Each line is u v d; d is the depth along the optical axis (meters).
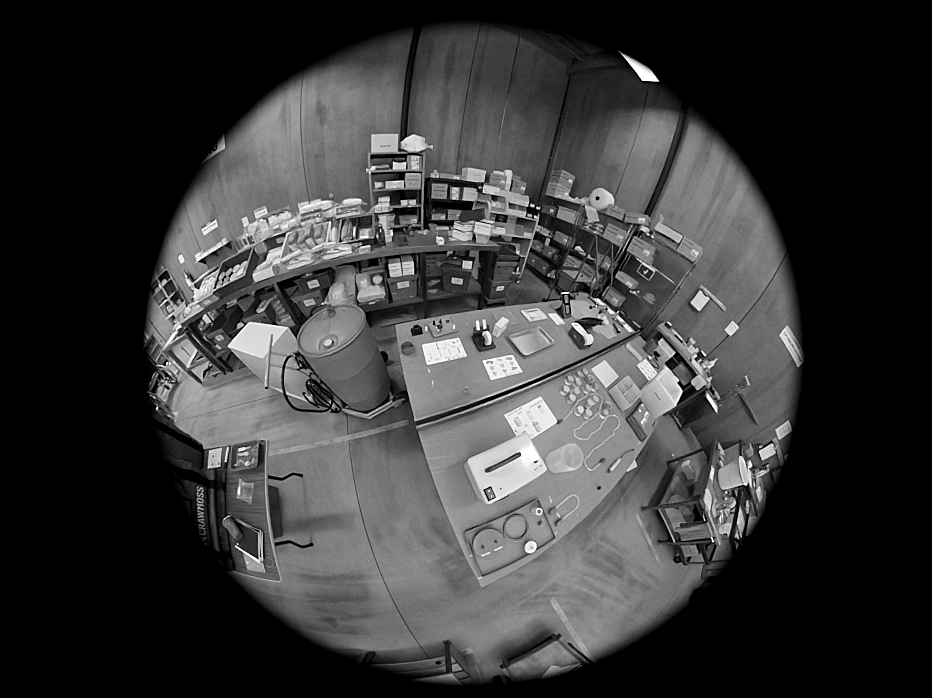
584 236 2.873
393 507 1.012
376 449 1.282
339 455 1.165
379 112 1.261
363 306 1.739
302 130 0.858
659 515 0.938
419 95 1.219
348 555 0.666
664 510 0.820
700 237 1.115
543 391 0.906
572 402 0.872
